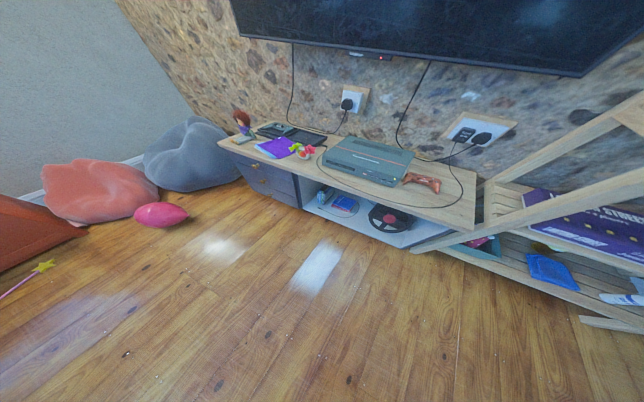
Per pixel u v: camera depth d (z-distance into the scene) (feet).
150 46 3.156
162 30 2.743
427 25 1.243
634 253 1.382
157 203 2.951
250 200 3.890
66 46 2.603
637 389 2.099
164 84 3.737
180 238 3.137
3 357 1.973
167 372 1.967
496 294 2.779
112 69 3.066
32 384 1.847
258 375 1.993
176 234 3.189
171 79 3.694
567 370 2.183
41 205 3.164
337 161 1.990
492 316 2.556
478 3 1.076
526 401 1.974
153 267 2.757
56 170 2.902
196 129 3.219
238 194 3.998
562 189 2.116
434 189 1.933
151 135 4.054
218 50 2.595
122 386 1.875
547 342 2.374
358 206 3.569
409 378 2.049
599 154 1.700
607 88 1.358
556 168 1.950
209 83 3.284
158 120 4.002
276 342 2.206
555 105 1.555
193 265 2.816
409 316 2.493
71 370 1.934
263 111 3.284
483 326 2.461
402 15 1.255
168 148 3.622
